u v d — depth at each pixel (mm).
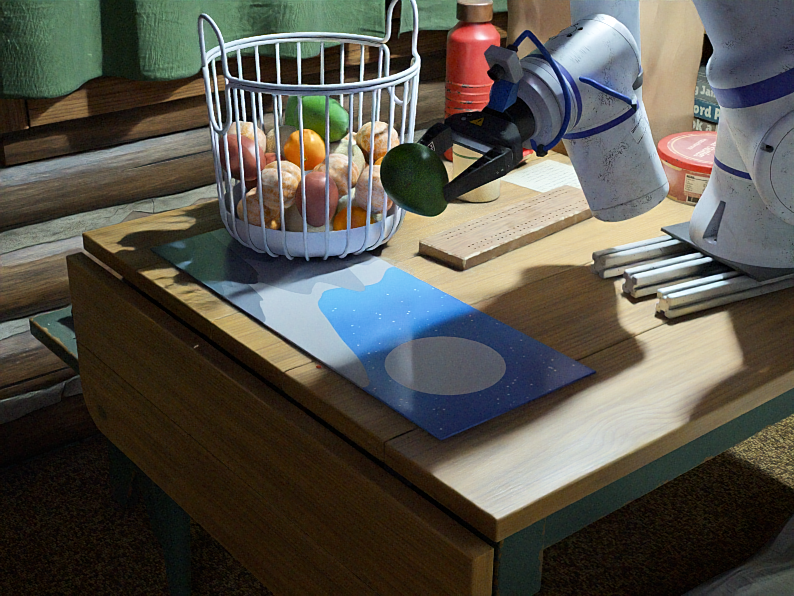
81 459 2541
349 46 2600
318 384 1343
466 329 1461
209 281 1580
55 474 2488
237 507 1497
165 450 1634
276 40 1743
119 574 2195
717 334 1467
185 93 2382
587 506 1313
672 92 2002
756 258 1560
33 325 2162
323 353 1400
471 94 1979
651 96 1967
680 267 1573
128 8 2139
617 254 1609
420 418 1269
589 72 1336
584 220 1808
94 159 2360
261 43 1733
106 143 2365
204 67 1593
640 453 1234
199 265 1627
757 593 1456
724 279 1546
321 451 1286
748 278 1543
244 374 1425
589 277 1617
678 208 1858
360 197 1624
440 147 1320
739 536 2320
